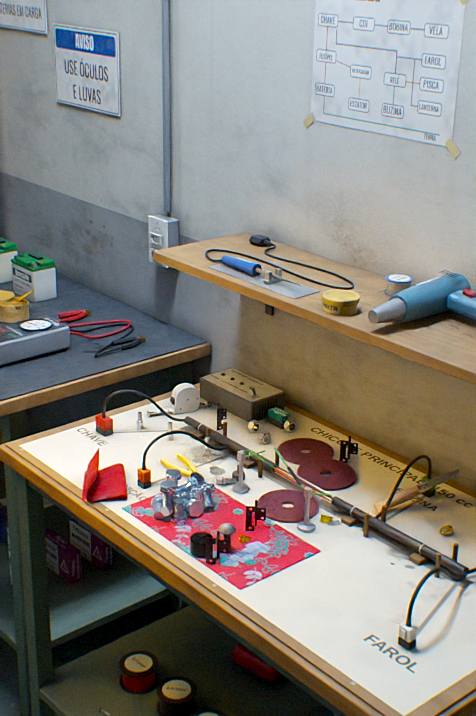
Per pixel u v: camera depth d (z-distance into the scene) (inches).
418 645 62.75
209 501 76.34
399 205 79.73
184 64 95.32
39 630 92.31
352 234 84.17
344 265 85.02
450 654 62.03
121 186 107.50
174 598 111.35
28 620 92.51
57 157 115.65
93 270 115.39
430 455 83.24
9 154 123.64
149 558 71.70
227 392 91.85
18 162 122.46
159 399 94.81
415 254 79.63
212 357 102.35
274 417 89.98
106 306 110.69
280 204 89.84
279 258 86.04
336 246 85.86
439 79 74.25
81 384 93.01
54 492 80.35
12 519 94.07
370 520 74.00
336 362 89.04
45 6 110.14
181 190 99.98
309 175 86.35
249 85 89.38
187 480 78.95
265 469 82.79
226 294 98.38
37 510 88.21
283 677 95.03
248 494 79.09
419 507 77.72
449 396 80.31
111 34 102.43
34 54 114.34
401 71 76.65
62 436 87.60
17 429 90.75
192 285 102.13
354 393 88.24
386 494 79.43
